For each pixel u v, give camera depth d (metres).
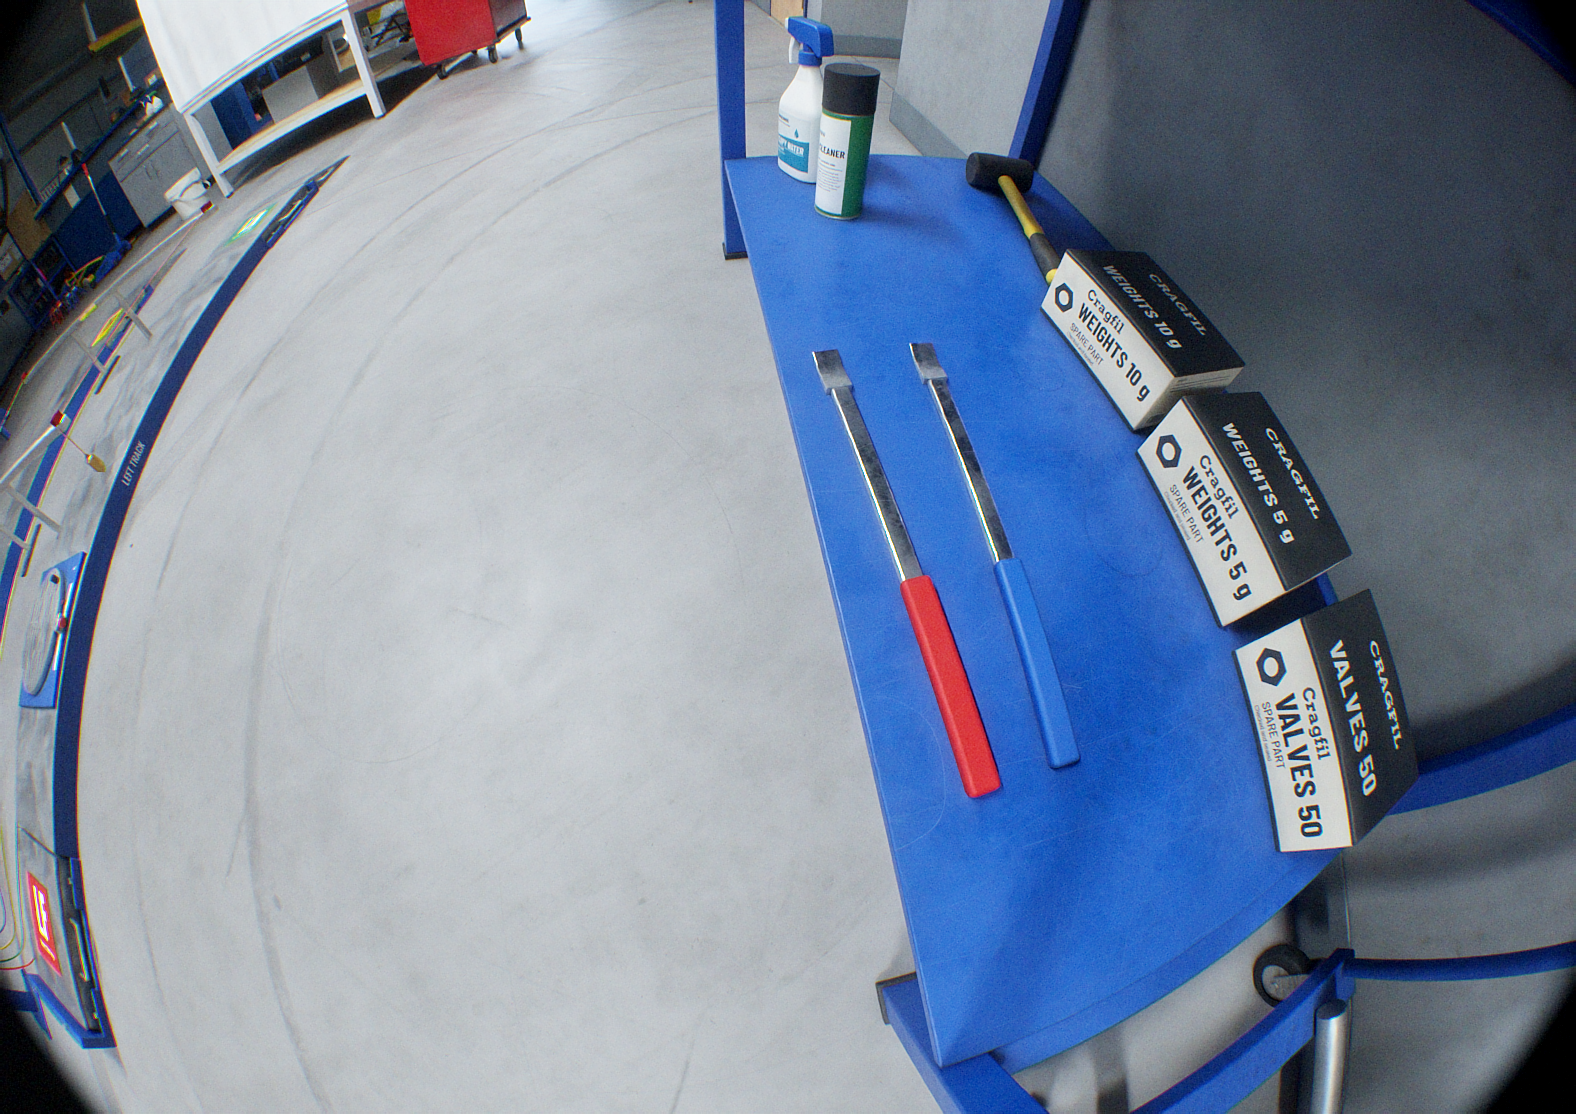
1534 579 0.132
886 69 1.675
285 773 0.435
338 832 0.415
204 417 0.721
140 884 0.271
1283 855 0.265
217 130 1.764
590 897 0.424
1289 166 0.324
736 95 0.625
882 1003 0.372
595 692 0.528
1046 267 0.571
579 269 0.880
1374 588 0.333
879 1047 0.355
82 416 0.768
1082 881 0.278
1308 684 0.267
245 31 0.869
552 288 0.853
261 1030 0.238
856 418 0.448
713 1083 0.330
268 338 0.835
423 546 0.601
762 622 0.574
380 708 0.496
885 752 0.326
